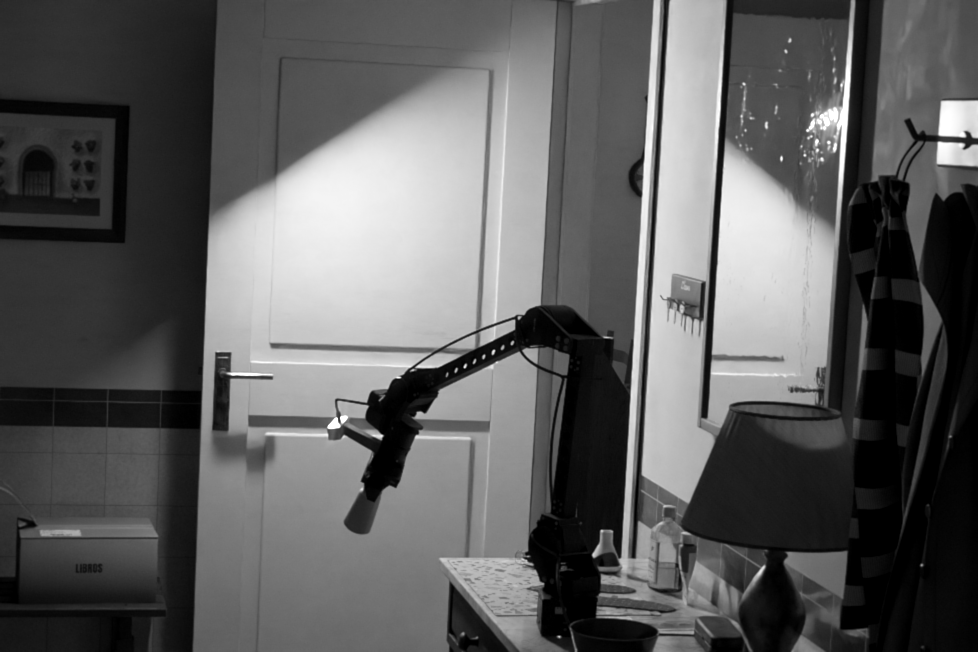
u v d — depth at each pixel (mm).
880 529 2843
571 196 5253
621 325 9780
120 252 5237
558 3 5191
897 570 2612
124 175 5194
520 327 3544
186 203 5260
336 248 5112
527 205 5186
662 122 4273
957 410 2490
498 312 5202
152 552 5010
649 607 3723
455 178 5148
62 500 5271
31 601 4943
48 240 5194
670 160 4210
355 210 5110
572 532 3513
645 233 4314
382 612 5234
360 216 5114
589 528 6372
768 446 3015
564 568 3906
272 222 5083
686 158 4104
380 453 3837
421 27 5089
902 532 2570
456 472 5230
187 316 5291
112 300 5245
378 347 5162
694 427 4003
